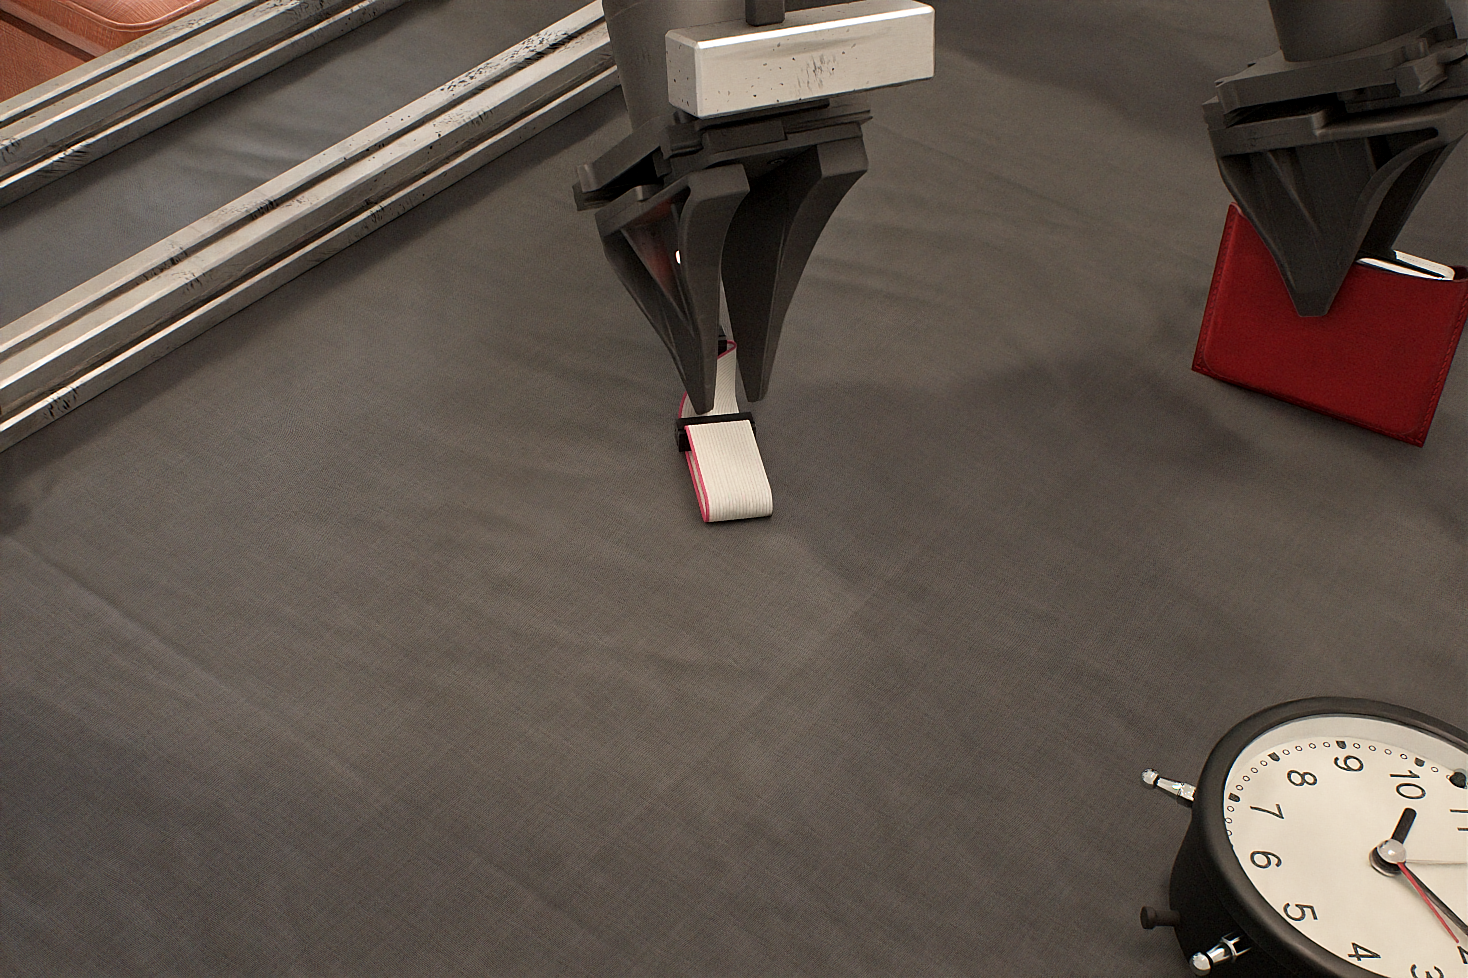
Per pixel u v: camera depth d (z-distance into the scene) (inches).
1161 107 40.20
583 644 28.74
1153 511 31.27
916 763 27.31
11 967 24.44
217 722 27.42
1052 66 41.24
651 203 29.44
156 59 37.85
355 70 40.16
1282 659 29.01
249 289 34.08
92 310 32.44
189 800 26.41
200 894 25.31
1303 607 29.81
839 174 28.95
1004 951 25.10
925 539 30.61
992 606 29.60
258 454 31.52
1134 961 25.06
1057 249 36.42
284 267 34.53
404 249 35.71
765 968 24.79
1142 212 37.40
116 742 27.10
